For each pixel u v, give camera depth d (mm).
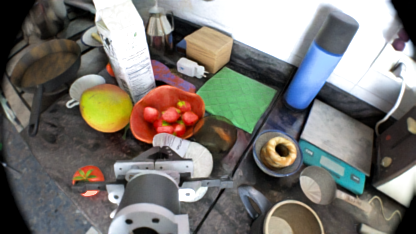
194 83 559
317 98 556
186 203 359
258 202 278
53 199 1096
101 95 331
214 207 360
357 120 522
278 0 452
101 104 327
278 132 424
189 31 662
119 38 331
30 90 463
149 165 204
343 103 516
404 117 392
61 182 353
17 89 516
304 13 440
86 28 732
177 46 630
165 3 656
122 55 357
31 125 364
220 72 591
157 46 592
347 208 375
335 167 410
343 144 443
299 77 458
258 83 576
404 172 324
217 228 337
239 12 534
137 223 134
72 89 457
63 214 1054
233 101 521
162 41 582
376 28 366
